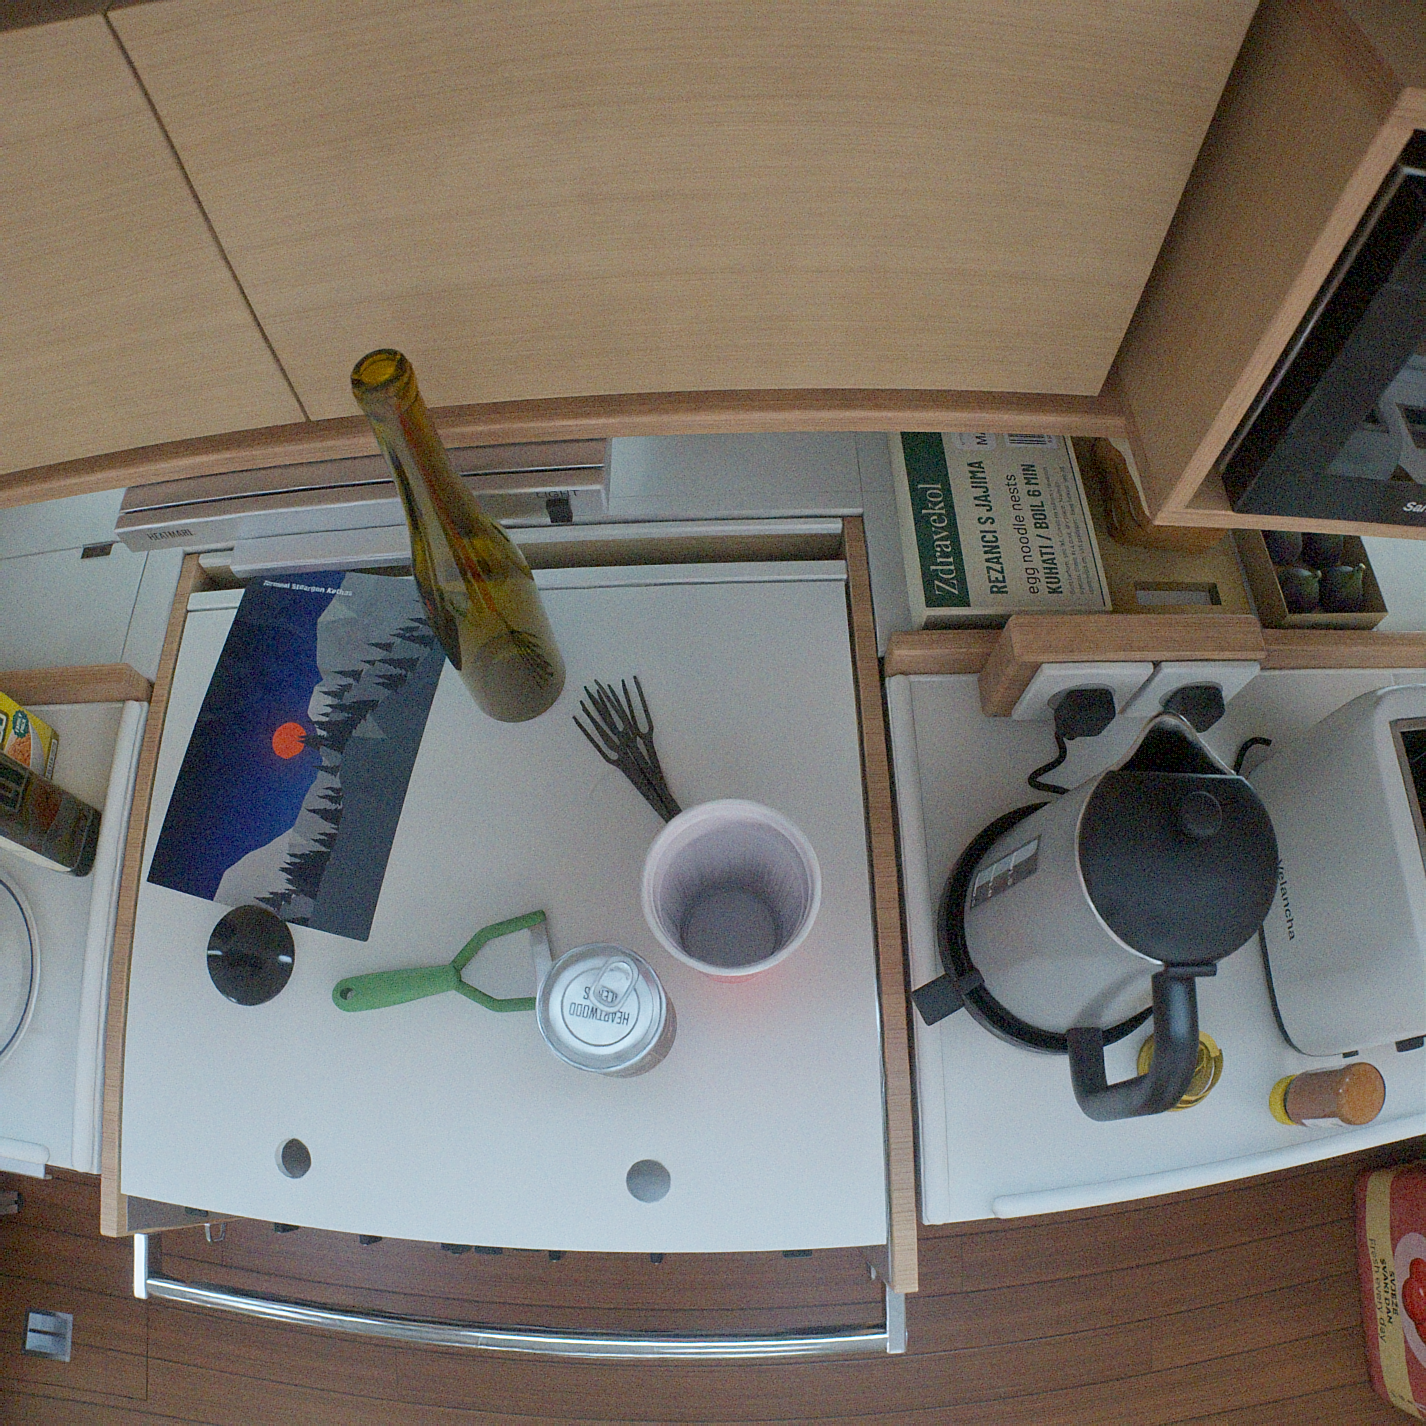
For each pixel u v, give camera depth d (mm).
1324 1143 569
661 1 332
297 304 482
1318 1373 1215
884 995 644
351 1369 1266
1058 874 484
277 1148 603
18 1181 1357
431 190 421
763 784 704
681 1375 1278
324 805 701
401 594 770
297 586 776
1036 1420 1224
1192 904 440
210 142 369
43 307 444
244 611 769
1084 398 588
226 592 777
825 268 485
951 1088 617
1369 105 284
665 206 443
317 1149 602
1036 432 619
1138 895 444
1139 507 713
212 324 485
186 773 712
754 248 471
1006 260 474
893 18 340
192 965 652
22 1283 1285
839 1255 1353
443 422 586
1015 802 695
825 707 727
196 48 321
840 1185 594
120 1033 629
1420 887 475
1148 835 455
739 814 540
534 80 367
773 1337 595
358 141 386
